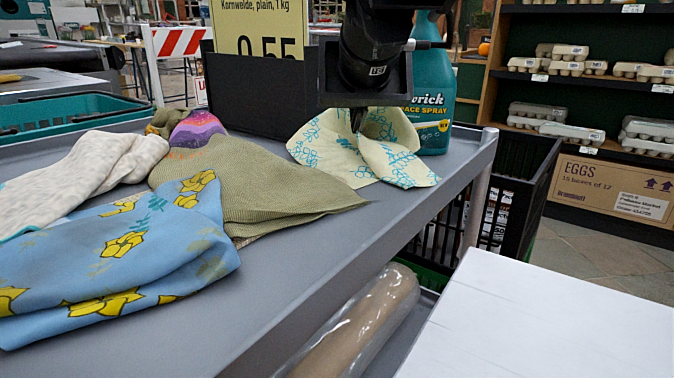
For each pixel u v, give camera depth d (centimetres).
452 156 55.4
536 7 181.3
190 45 242.5
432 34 49.4
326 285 25.6
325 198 39.8
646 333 19.9
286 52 56.3
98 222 34.4
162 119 55.2
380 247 31.5
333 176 46.8
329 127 55.1
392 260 102.0
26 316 24.9
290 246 33.2
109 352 22.6
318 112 57.7
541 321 20.7
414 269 98.5
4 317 24.7
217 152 45.8
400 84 40.4
